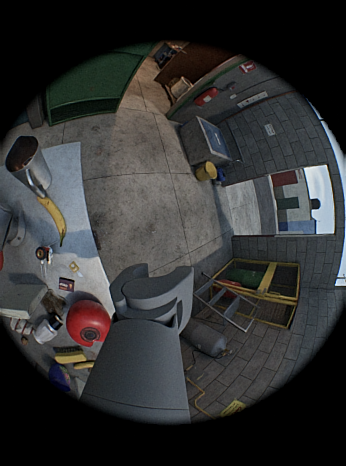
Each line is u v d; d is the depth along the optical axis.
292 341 0.622
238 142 1.732
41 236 0.252
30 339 0.143
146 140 1.411
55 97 0.350
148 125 1.422
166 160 1.593
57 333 0.232
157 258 1.485
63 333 0.246
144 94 1.348
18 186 0.184
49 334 0.178
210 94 0.958
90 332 0.224
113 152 1.172
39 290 0.199
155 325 0.076
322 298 0.774
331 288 0.731
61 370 0.152
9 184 0.156
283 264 1.582
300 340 0.546
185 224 1.752
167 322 0.094
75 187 0.317
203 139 1.473
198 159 1.676
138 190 1.361
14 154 0.095
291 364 0.353
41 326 0.175
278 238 1.673
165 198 1.570
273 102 0.808
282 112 0.805
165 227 1.561
